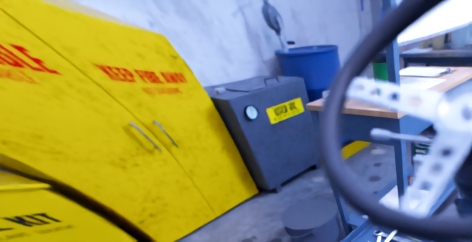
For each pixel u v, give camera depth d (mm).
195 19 2135
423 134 3270
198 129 1863
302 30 2738
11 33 1471
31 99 1493
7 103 1475
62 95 1523
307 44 2819
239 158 2172
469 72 1414
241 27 2331
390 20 334
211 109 1889
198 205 2026
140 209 1761
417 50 2698
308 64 2299
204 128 1889
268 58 2538
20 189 1551
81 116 1553
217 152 2012
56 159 1544
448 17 1060
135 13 1968
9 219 1578
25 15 1484
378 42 342
